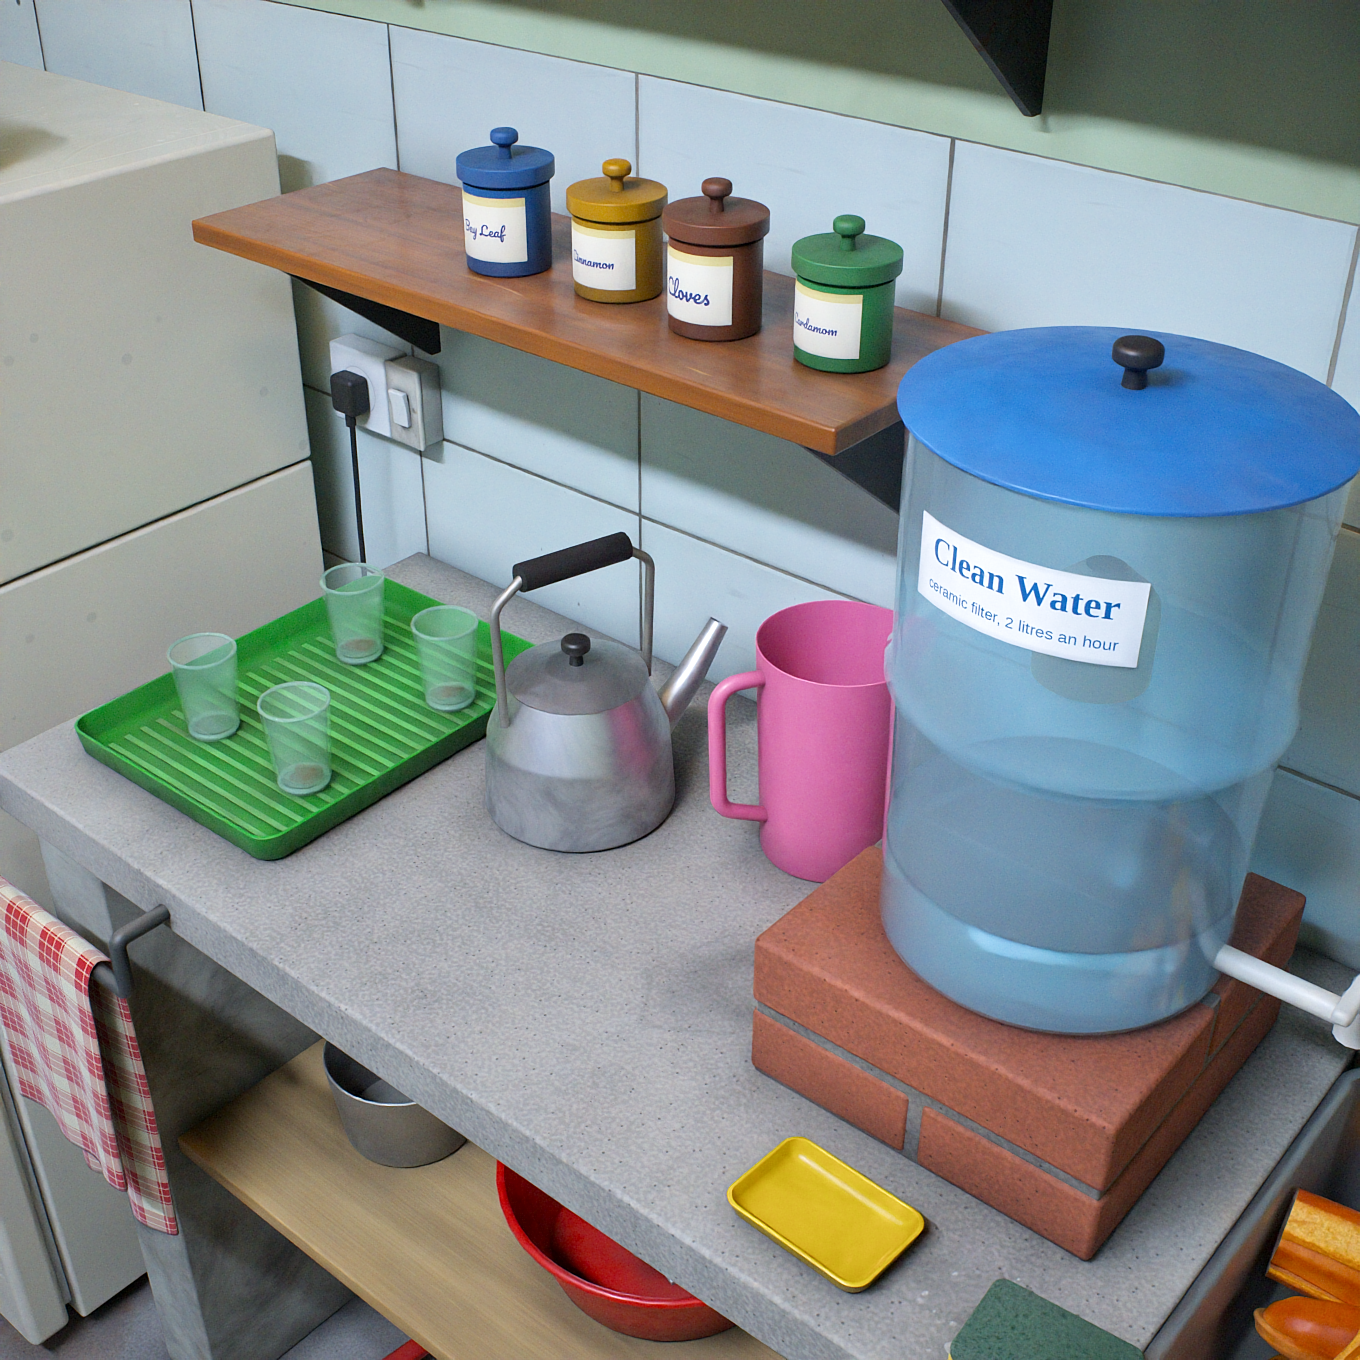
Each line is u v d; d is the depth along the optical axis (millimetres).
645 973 1267
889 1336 1000
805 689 1258
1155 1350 992
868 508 1409
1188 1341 1029
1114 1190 1026
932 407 932
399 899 1335
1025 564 879
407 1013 1227
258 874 1359
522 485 1680
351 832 1407
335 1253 1584
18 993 1498
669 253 1212
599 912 1325
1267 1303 1198
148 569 1670
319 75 1627
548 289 1315
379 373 1702
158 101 1695
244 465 1718
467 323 1284
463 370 1667
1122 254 1169
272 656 1634
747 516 1501
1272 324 1120
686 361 1192
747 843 1401
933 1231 1066
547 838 1380
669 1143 1126
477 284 1324
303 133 1677
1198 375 955
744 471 1481
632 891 1347
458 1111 1182
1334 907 1273
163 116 1644
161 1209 1564
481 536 1755
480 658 1635
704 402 1161
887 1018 1066
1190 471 860
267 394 1709
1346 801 1230
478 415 1680
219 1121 1721
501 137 1300
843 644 1374
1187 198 1122
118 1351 1970
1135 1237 1063
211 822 1388
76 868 1529
